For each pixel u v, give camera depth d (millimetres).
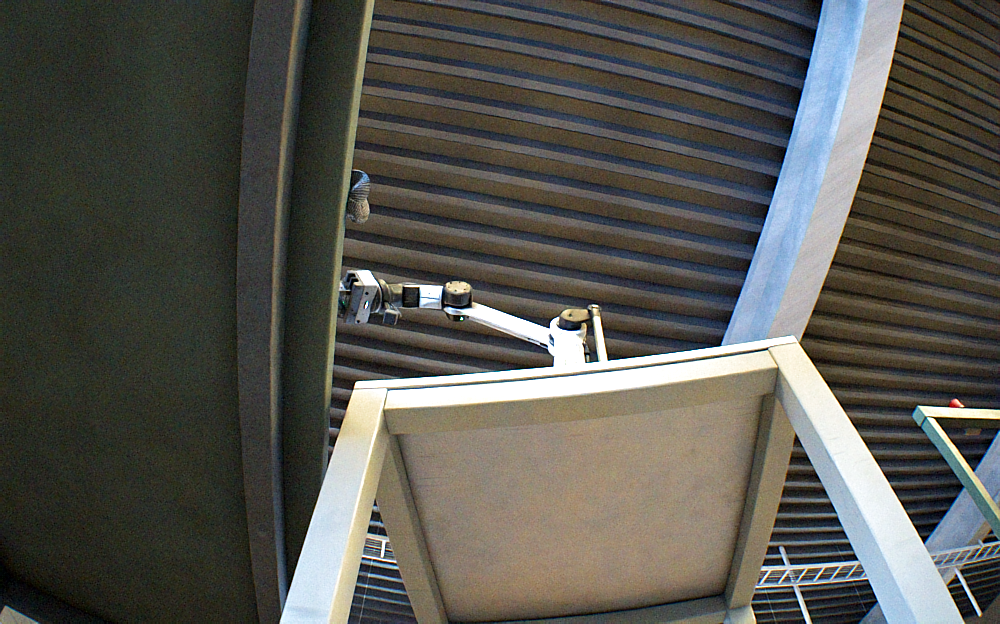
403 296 1304
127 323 621
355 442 602
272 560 690
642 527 760
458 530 769
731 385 627
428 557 783
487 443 710
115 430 684
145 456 696
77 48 509
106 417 677
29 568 857
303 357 623
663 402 636
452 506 752
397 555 743
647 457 712
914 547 360
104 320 622
